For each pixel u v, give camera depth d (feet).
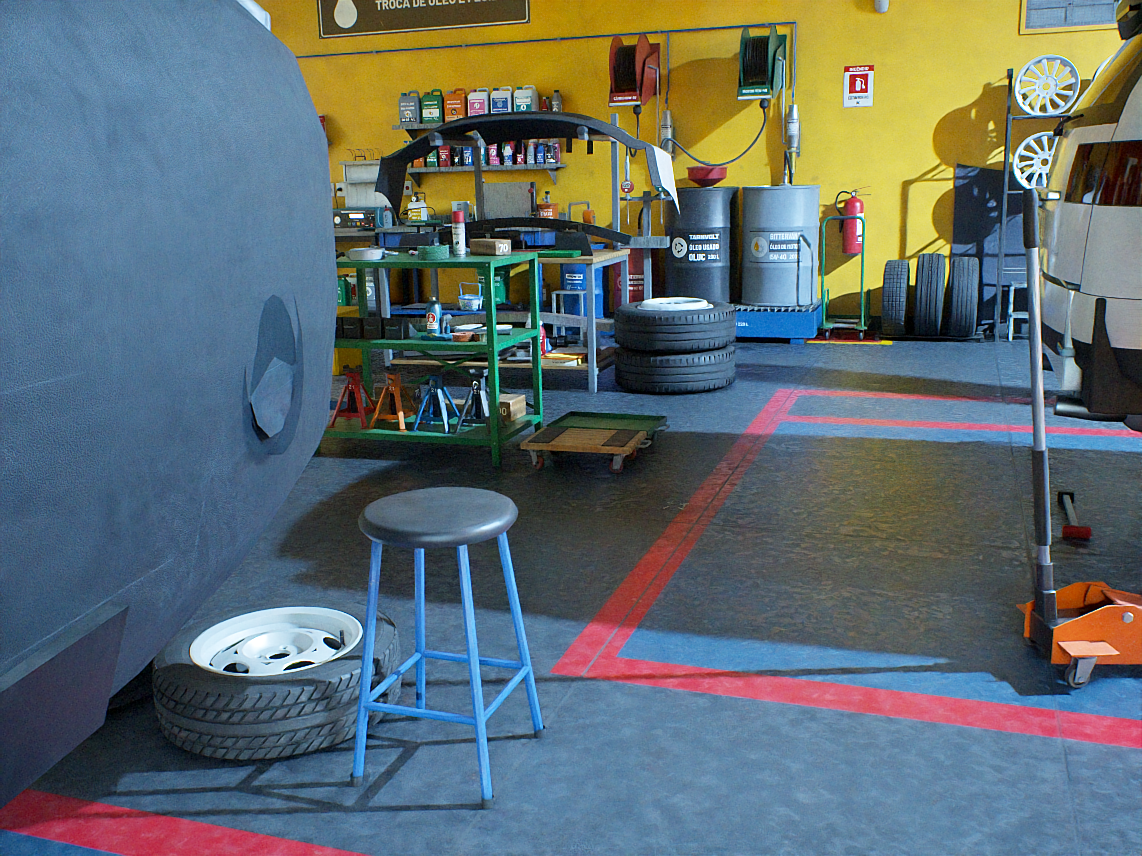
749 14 28.277
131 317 1.266
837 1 27.532
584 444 15.947
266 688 8.180
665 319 21.040
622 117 29.913
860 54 27.623
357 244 33.368
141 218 1.287
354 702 8.461
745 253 27.707
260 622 9.579
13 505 1.073
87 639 1.210
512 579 8.157
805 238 27.049
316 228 2.119
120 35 1.297
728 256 27.886
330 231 2.361
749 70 27.155
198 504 1.497
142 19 1.371
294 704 8.204
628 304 22.393
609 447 15.774
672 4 28.845
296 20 32.430
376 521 7.528
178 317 1.375
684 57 29.037
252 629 9.544
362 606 9.654
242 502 1.700
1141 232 10.106
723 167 28.337
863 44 27.551
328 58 32.359
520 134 23.325
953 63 26.981
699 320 21.056
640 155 29.976
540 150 30.112
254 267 1.661
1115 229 10.310
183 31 1.505
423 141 22.876
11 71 1.066
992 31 26.555
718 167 28.247
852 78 27.794
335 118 32.703
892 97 27.597
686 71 29.098
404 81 31.740
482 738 7.547
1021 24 26.288
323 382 2.296
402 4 31.242
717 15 28.538
